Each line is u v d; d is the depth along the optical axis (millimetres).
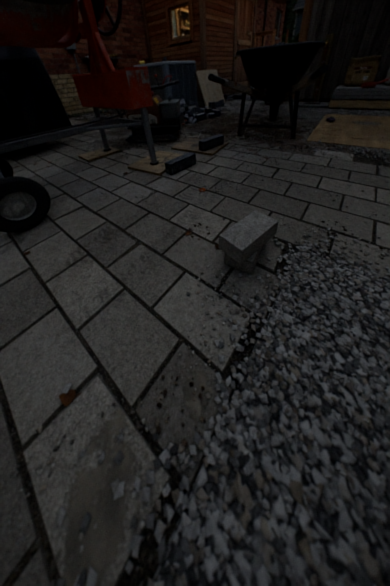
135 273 674
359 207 888
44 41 963
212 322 524
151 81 3081
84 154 1758
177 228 856
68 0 899
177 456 345
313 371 420
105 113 3910
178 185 1180
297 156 1426
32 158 1824
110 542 284
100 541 285
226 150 1641
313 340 465
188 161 1373
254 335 496
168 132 2056
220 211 937
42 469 342
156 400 405
